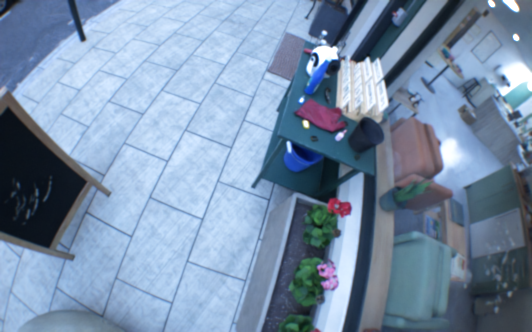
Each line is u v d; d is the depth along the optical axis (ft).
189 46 6.967
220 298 3.935
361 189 4.459
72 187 3.117
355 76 3.798
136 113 5.297
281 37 8.625
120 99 5.357
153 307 3.483
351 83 3.822
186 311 3.634
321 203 3.803
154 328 3.277
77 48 5.784
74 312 2.327
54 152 2.533
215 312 3.771
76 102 4.923
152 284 3.700
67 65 5.367
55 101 4.725
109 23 6.740
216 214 4.734
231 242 4.541
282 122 3.111
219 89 6.348
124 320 3.162
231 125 5.876
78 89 5.120
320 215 3.391
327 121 3.299
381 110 3.214
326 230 3.216
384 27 4.360
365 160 3.223
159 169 4.829
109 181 4.359
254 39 8.035
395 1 3.667
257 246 4.634
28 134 1.982
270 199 5.222
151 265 3.871
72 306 2.885
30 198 2.211
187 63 6.548
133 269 3.719
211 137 5.559
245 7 9.319
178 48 6.800
